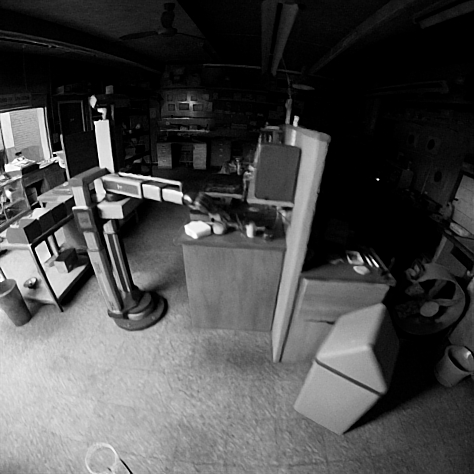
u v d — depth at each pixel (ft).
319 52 11.476
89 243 4.545
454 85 6.899
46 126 10.459
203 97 18.888
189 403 4.665
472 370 5.096
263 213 6.343
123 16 6.105
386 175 12.384
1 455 2.508
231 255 5.091
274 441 4.247
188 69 17.145
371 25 5.782
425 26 4.009
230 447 4.044
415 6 3.512
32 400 3.713
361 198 14.820
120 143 8.590
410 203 9.387
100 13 5.318
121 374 4.881
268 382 5.362
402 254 10.235
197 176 19.063
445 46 6.091
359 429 4.558
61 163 5.845
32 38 4.410
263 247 4.974
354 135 17.456
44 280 5.165
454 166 8.588
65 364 4.689
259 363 5.765
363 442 4.315
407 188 10.855
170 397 4.694
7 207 8.342
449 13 3.045
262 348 6.152
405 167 12.345
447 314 6.429
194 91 18.464
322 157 3.032
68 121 12.358
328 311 4.645
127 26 7.247
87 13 5.000
